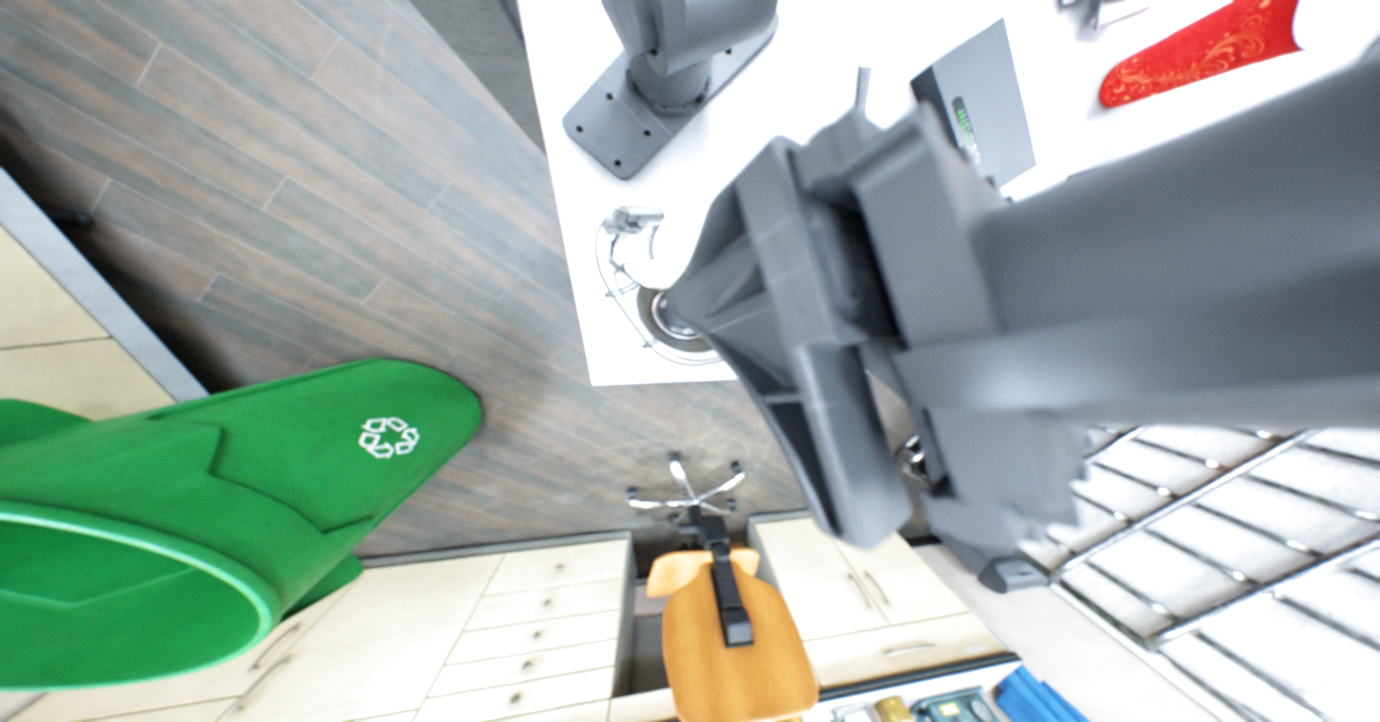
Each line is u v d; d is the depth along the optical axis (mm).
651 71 205
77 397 730
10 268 664
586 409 1262
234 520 484
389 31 705
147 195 775
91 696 958
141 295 870
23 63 652
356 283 932
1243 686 706
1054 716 1206
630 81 232
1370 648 622
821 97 268
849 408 57
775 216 51
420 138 798
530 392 1189
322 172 802
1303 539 738
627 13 152
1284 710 670
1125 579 896
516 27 239
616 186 278
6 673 510
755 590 880
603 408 1272
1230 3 228
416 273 942
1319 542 722
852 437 56
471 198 874
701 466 1514
